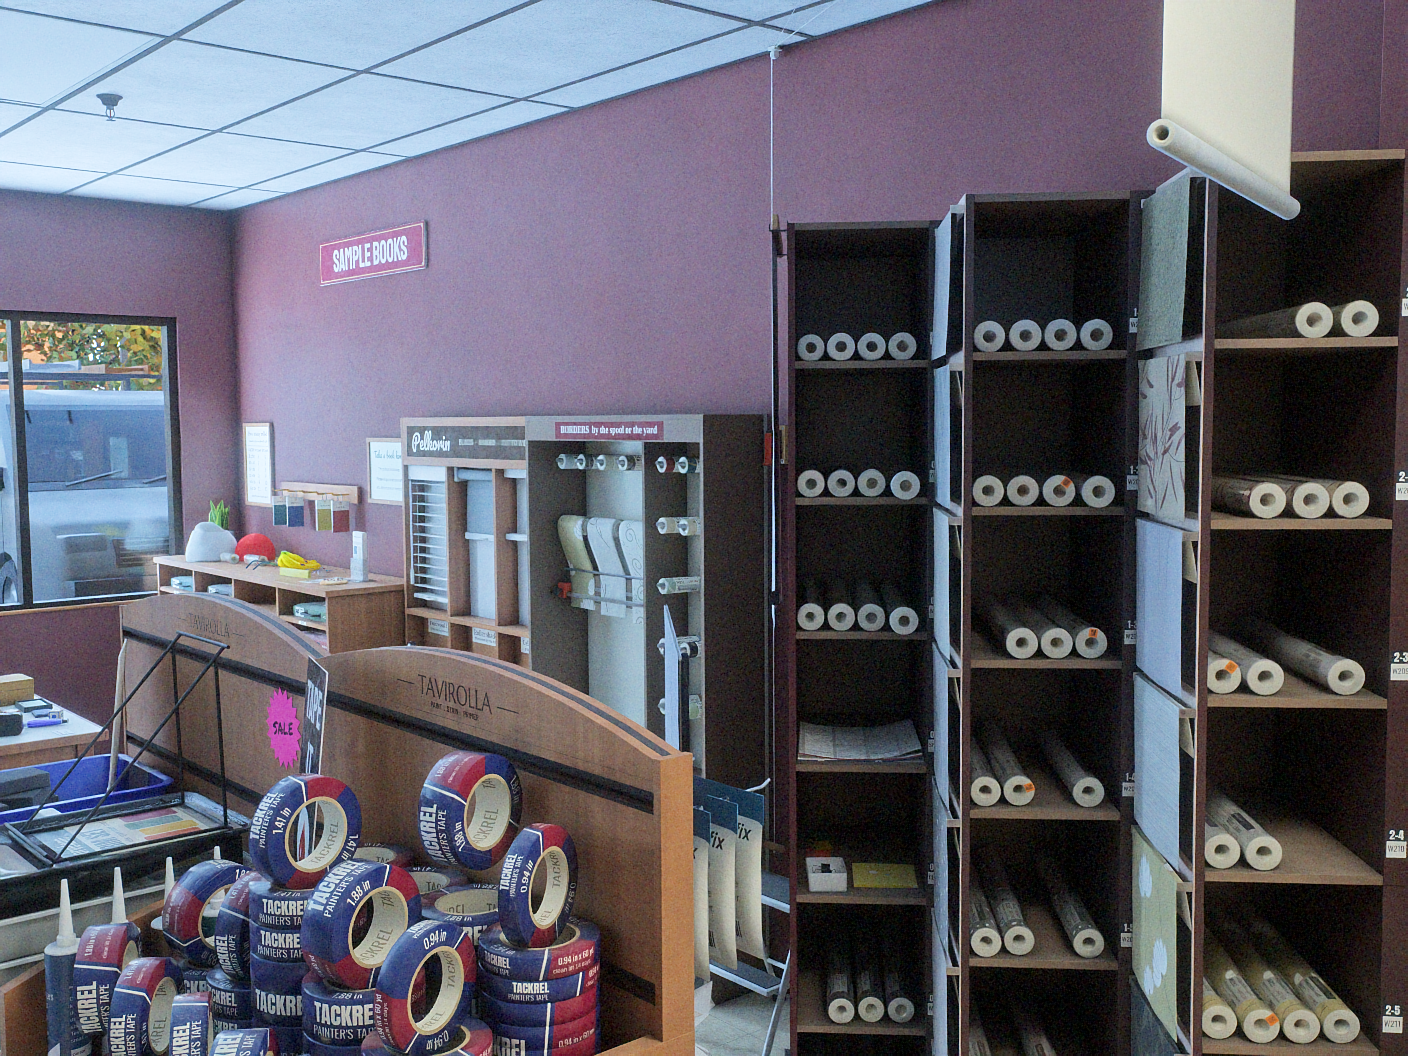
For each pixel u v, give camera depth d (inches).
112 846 77.73
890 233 124.91
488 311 221.67
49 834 80.15
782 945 177.24
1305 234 109.10
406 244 239.31
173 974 64.45
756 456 173.03
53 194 273.41
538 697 61.97
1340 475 101.87
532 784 62.72
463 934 55.58
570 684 202.97
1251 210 113.20
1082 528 124.63
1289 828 105.61
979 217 115.43
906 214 155.17
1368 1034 97.43
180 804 85.74
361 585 236.64
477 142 221.34
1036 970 133.93
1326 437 104.61
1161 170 131.37
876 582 146.19
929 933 125.87
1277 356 106.44
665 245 187.32
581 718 59.53
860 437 145.17
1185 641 97.72
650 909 56.55
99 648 284.04
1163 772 99.31
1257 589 115.76
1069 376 129.48
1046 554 130.88
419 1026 54.44
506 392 219.00
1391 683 93.65
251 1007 61.63
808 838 143.63
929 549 123.26
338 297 260.72
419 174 235.62
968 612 109.56
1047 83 140.37
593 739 58.94
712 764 170.93
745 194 174.85
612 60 173.64
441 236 231.32
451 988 55.70
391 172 242.84
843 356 123.08
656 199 188.23
